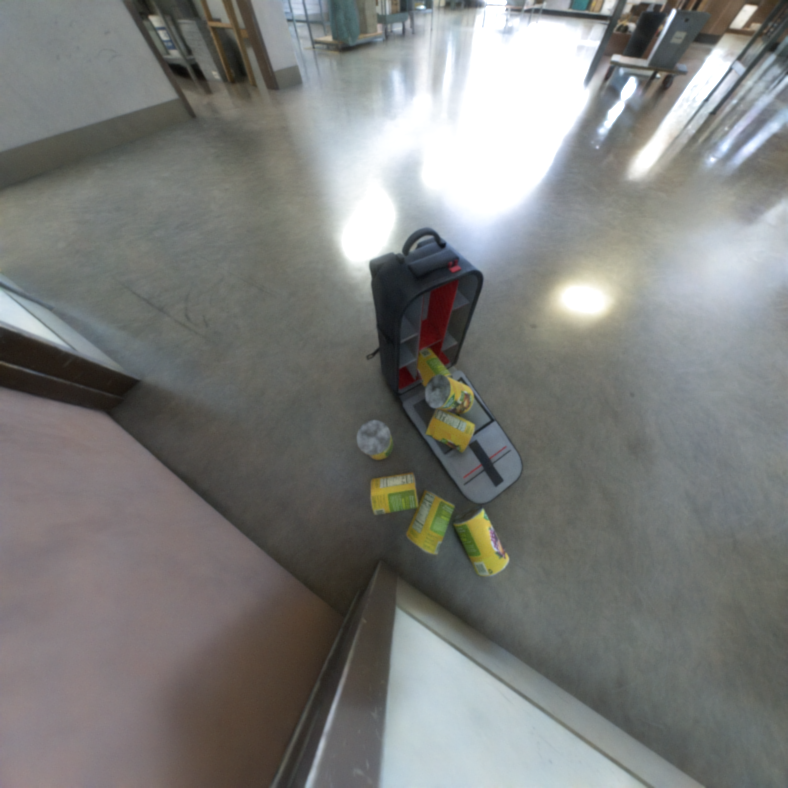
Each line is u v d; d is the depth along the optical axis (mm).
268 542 430
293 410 554
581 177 1183
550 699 300
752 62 1602
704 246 915
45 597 182
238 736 175
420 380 523
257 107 1663
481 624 382
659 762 299
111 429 478
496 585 407
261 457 502
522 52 2999
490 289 759
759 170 1312
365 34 3036
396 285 299
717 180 1224
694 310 739
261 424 536
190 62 1979
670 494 479
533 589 404
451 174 1157
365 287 752
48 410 406
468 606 393
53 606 180
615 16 1723
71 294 728
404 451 515
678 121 1717
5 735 121
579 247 884
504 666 316
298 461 500
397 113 1618
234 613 269
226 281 761
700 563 423
